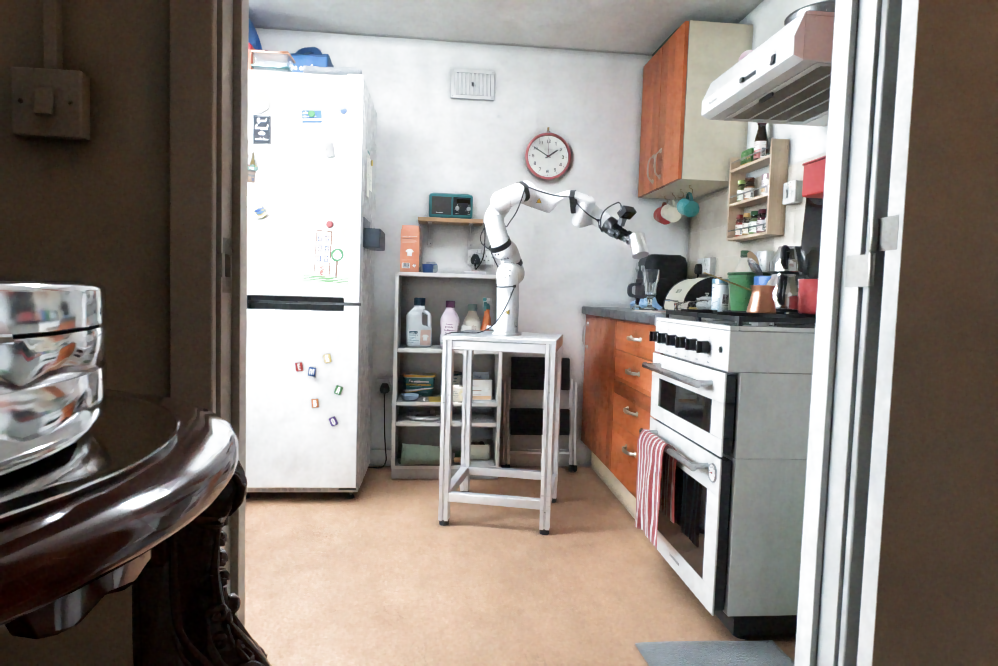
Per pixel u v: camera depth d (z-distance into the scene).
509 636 1.787
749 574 1.765
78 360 0.362
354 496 2.942
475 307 3.362
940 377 0.876
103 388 0.413
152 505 0.303
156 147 0.848
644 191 3.370
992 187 0.858
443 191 3.406
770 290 1.852
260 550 2.312
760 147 2.669
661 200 3.522
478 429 3.496
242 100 0.898
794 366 1.738
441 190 3.404
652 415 2.298
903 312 0.873
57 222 0.842
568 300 3.509
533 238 3.468
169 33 0.827
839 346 0.995
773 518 1.761
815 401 1.035
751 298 1.876
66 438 0.354
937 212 0.863
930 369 0.876
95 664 0.884
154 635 0.423
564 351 3.526
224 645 0.448
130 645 0.887
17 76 0.803
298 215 2.720
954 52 0.849
